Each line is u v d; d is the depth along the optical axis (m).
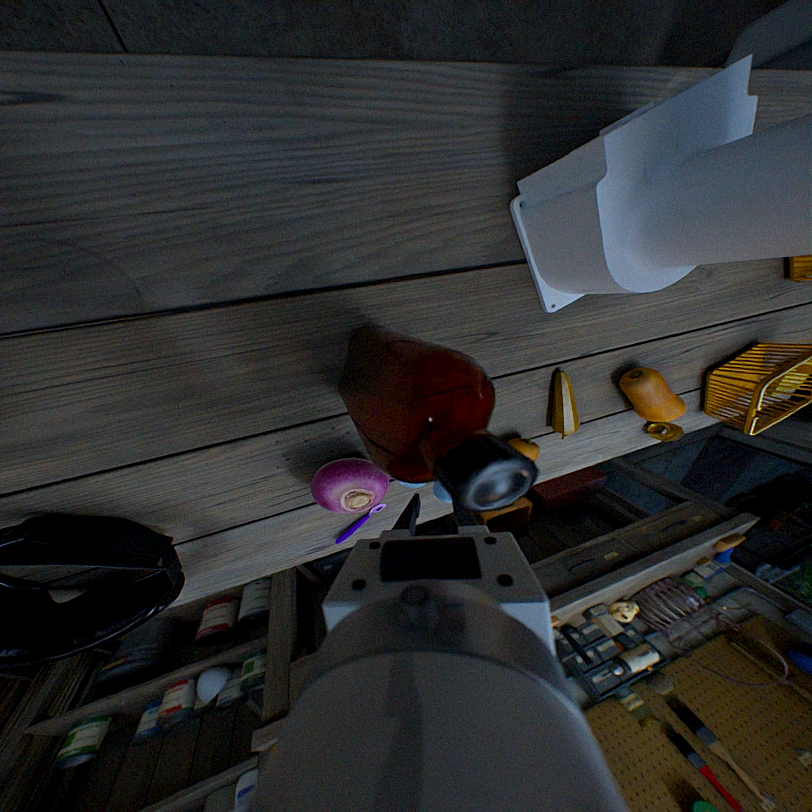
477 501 0.093
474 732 0.052
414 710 0.055
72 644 0.254
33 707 1.046
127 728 1.173
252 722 1.159
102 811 0.999
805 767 0.875
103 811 1.000
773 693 1.024
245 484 0.302
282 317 0.224
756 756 0.906
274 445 0.287
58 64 0.134
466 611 0.081
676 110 0.164
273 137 0.169
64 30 0.541
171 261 0.185
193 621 1.496
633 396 0.390
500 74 0.185
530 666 0.070
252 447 0.280
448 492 0.093
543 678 0.069
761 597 1.314
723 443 2.755
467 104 0.188
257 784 0.056
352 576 0.127
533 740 0.053
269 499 0.324
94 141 0.150
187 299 0.199
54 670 1.152
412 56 0.701
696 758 0.902
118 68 0.140
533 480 0.095
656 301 0.341
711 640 1.182
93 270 0.176
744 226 0.153
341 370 0.264
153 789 1.030
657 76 0.212
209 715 1.198
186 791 0.811
